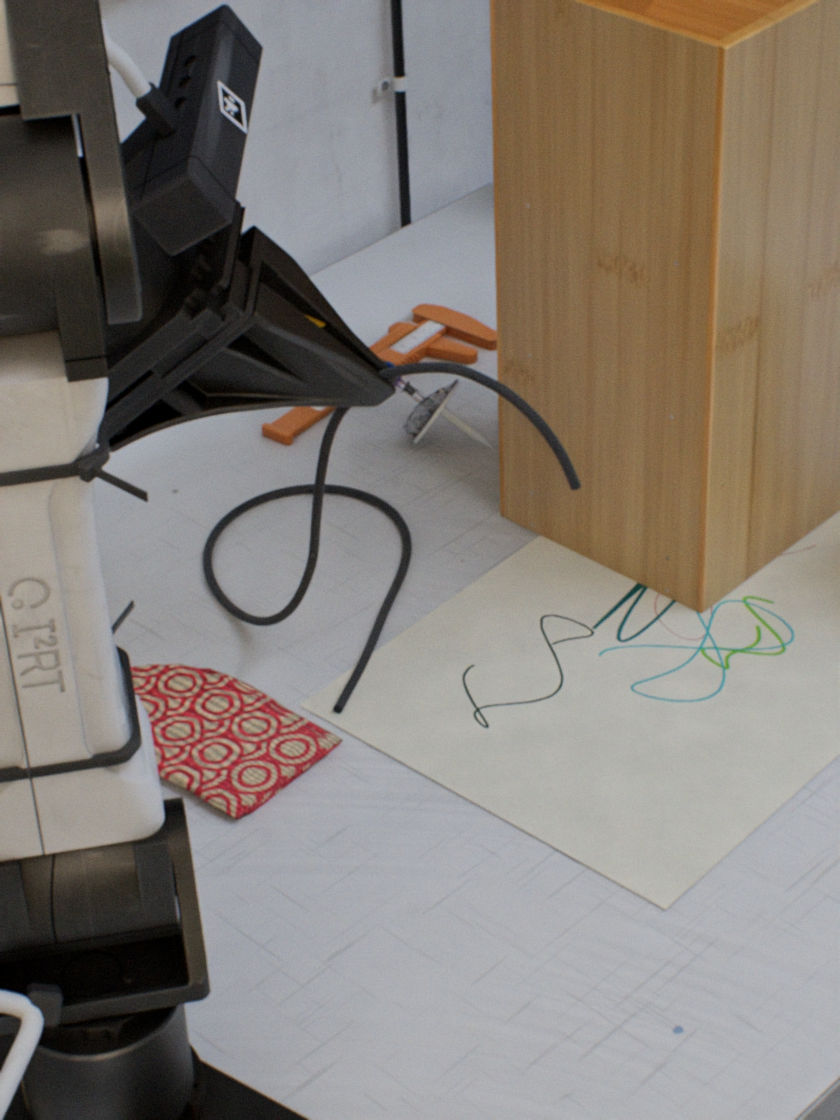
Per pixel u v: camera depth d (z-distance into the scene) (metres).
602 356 1.126
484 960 0.980
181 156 0.887
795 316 1.117
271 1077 0.933
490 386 1.001
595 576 1.188
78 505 0.736
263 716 1.100
